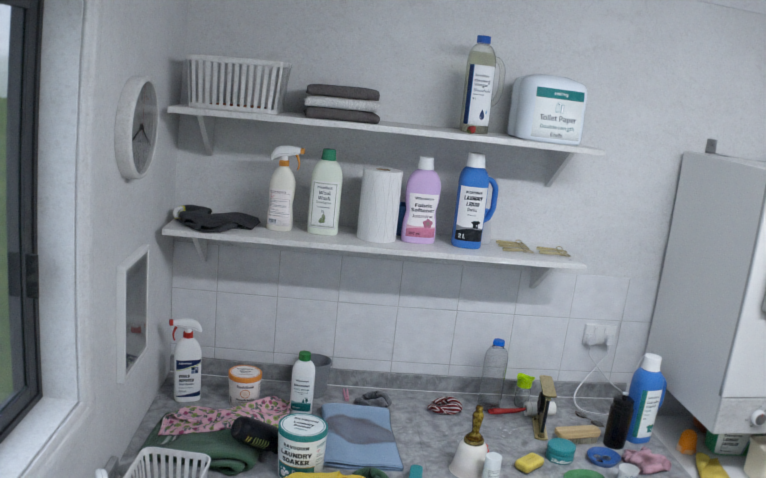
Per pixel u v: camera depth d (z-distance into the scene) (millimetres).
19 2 1078
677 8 2111
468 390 2316
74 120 1215
